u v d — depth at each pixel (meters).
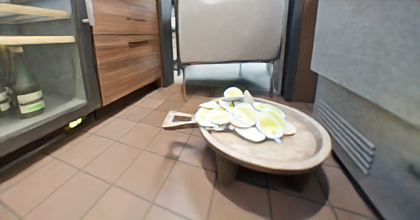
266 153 0.403
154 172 0.513
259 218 0.374
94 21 0.737
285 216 0.376
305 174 0.407
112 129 0.764
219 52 0.985
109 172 0.517
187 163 0.546
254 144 0.438
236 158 0.374
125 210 0.400
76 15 0.661
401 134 0.304
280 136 0.469
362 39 0.376
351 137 0.446
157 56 1.284
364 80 0.365
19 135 0.501
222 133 0.492
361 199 0.407
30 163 0.562
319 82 0.653
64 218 0.385
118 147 0.636
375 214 0.371
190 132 0.723
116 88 0.882
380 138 0.351
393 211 0.312
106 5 0.797
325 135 0.440
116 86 0.882
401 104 0.275
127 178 0.493
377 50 0.331
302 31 0.931
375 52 0.336
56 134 0.667
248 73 1.803
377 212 0.375
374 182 0.361
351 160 0.442
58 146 0.650
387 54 0.307
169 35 1.391
